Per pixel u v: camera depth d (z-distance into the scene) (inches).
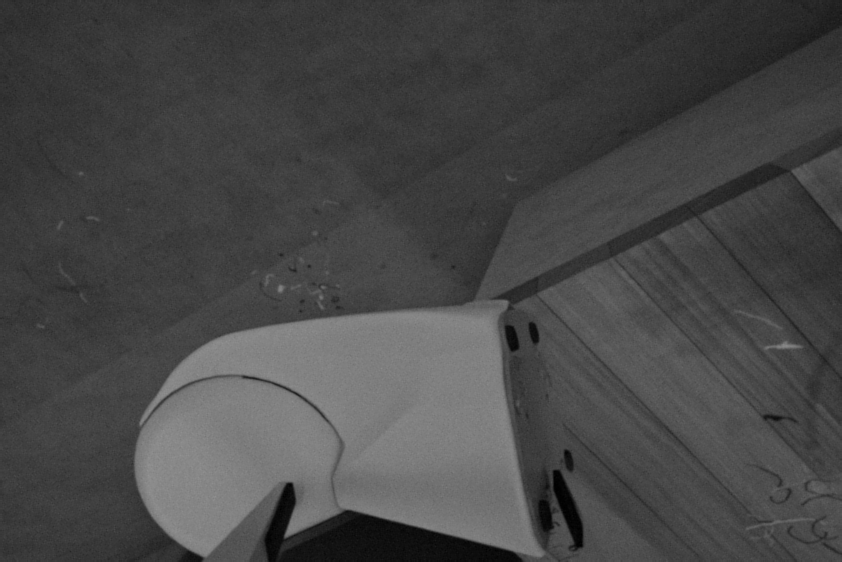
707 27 42.89
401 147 49.66
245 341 8.86
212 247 56.01
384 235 52.81
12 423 68.67
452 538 55.22
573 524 7.14
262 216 54.01
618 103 45.72
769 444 14.91
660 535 16.47
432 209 51.22
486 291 24.52
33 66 52.18
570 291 14.26
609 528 6.74
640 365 14.68
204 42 49.04
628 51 44.29
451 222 51.38
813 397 14.27
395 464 7.84
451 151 49.12
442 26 45.70
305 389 8.68
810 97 24.72
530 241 29.11
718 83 44.12
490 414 7.48
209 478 8.72
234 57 49.10
